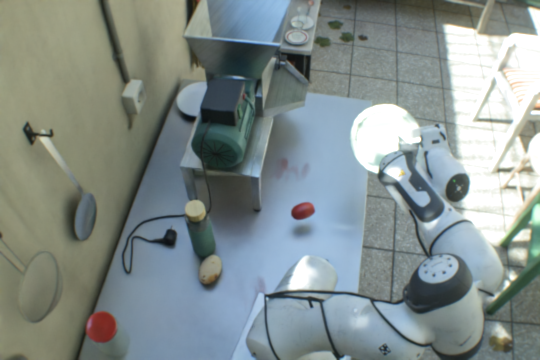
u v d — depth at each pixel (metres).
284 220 1.514
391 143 1.380
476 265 0.806
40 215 1.034
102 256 1.402
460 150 2.645
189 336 1.300
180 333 1.305
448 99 2.882
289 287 0.963
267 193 1.573
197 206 1.284
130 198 1.572
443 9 3.456
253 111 1.409
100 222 1.362
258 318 0.942
